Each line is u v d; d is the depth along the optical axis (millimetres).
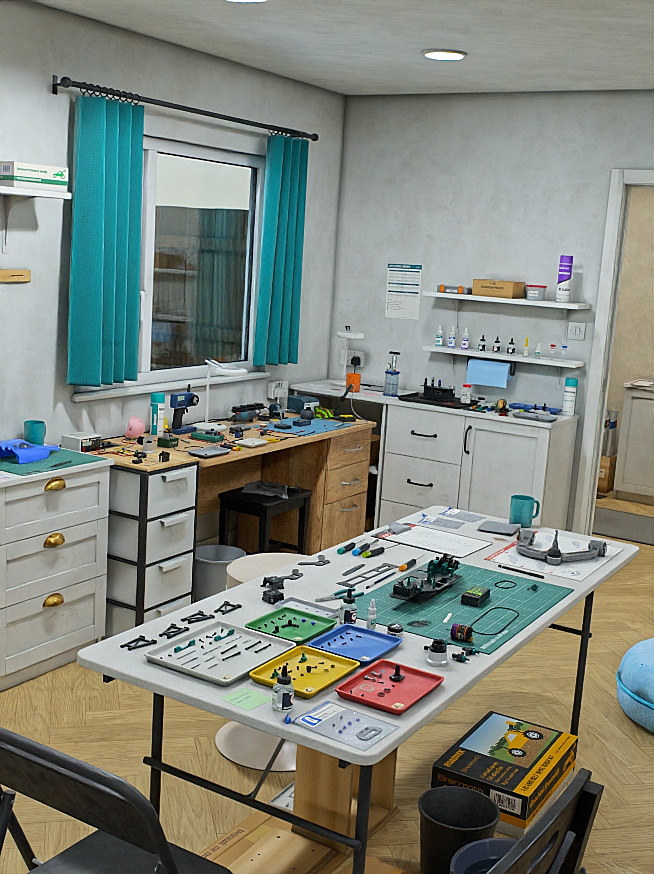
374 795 3079
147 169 4626
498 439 5137
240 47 4550
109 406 4563
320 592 2733
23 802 3012
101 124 4055
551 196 5273
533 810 3013
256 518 5390
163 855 1669
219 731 3503
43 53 3964
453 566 2866
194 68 4706
